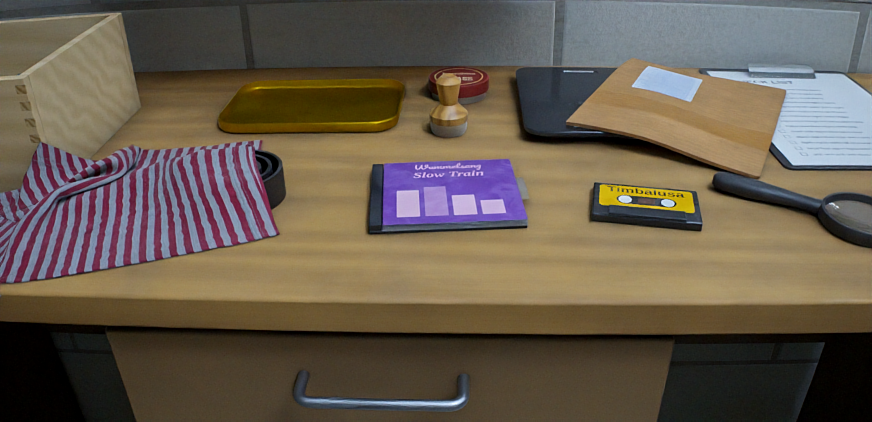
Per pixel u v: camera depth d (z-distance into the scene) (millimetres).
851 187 710
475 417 653
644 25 1006
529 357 613
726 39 1008
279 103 929
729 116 844
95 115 821
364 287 585
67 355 1400
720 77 978
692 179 730
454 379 630
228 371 640
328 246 639
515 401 640
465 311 571
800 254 608
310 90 966
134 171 753
